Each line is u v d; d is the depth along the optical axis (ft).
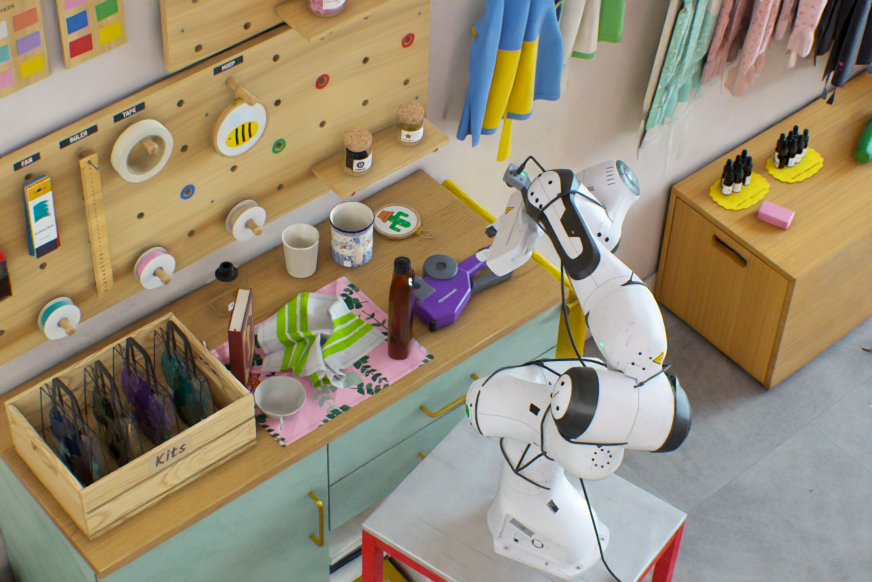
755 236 14.065
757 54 13.257
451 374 10.941
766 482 13.956
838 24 14.102
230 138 10.205
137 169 9.844
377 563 10.506
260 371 10.657
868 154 14.634
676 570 13.312
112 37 9.331
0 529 11.197
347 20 9.924
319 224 11.610
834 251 13.971
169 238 10.517
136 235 10.301
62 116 9.515
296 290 11.165
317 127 10.857
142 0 9.421
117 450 9.895
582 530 10.021
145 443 10.185
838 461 14.129
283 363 10.681
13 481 10.250
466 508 10.385
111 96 9.684
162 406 9.939
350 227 11.430
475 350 10.902
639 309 8.532
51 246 9.730
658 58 12.652
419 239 11.536
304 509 10.691
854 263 14.354
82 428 9.653
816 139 14.977
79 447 9.693
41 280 9.964
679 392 8.527
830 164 14.745
